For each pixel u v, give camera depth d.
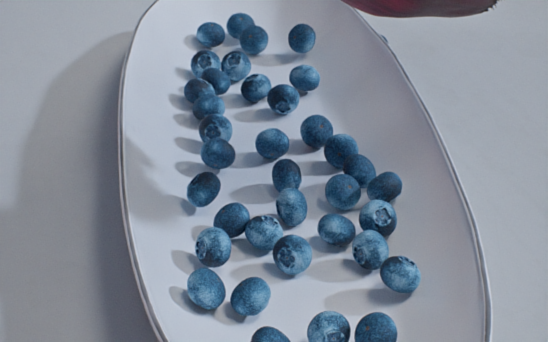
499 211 0.493
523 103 0.576
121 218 0.487
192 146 0.513
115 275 0.453
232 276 0.433
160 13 0.596
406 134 0.499
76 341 0.419
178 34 0.595
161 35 0.584
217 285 0.401
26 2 0.681
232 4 0.627
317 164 0.503
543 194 0.504
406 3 0.399
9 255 0.464
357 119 0.529
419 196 0.462
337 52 0.578
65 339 0.420
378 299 0.422
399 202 0.467
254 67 0.583
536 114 0.566
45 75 0.600
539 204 0.498
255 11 0.625
